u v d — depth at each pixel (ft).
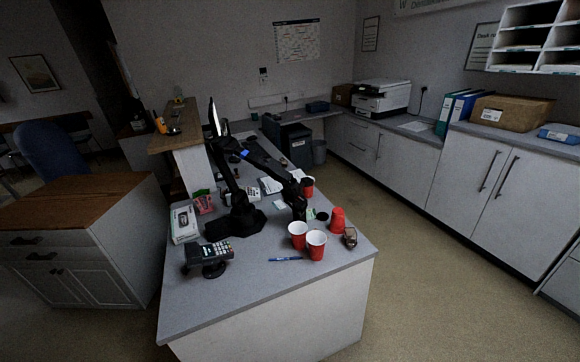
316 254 2.801
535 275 4.415
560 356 3.699
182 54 7.632
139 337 4.616
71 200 4.617
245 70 8.538
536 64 3.953
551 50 3.748
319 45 9.056
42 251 4.255
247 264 2.967
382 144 7.421
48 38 11.319
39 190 5.170
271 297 2.590
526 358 3.720
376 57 8.600
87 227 3.867
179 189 5.047
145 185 5.300
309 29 8.653
